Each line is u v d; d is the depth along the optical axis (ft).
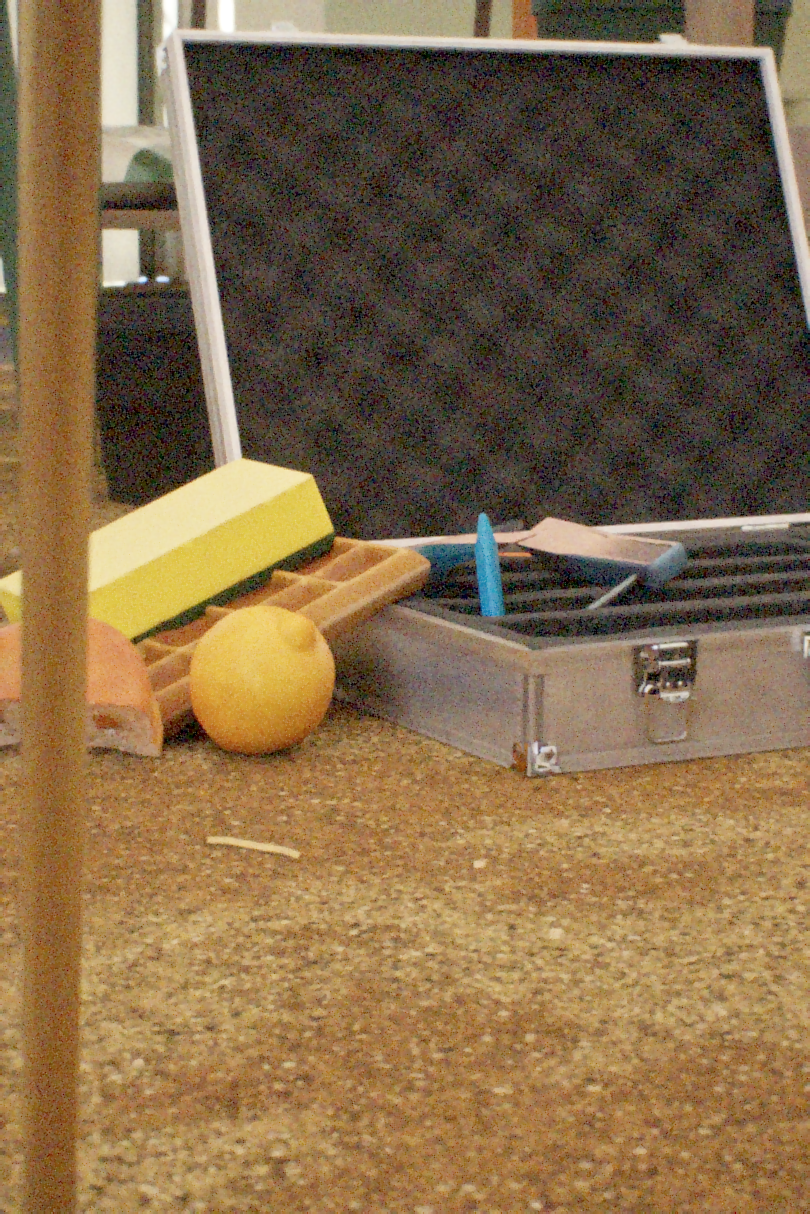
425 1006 2.784
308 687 3.899
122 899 3.191
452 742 4.052
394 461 4.895
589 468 5.082
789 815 3.628
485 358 5.040
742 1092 2.524
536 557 4.615
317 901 3.187
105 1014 2.752
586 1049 2.648
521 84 5.182
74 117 1.530
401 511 4.891
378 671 4.266
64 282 1.571
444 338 5.017
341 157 4.990
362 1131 2.417
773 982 2.872
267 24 21.326
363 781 3.823
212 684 3.900
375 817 3.608
